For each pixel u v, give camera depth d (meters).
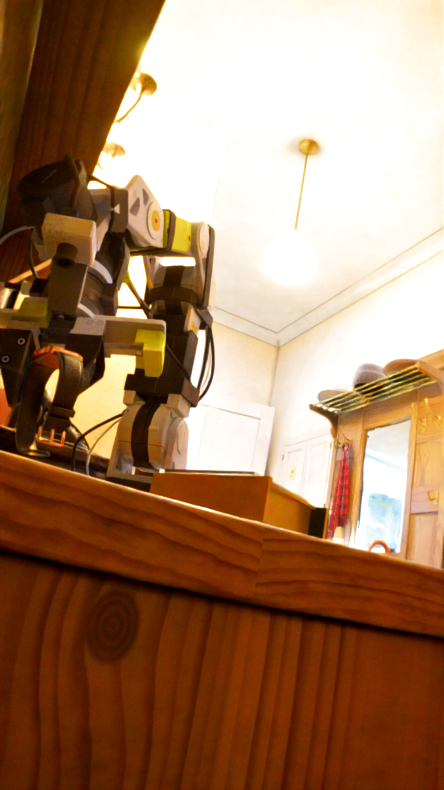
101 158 1.614
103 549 0.175
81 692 0.169
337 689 0.208
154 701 0.178
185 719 0.181
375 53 2.236
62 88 0.453
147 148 1.695
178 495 0.393
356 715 0.209
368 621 0.212
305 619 0.210
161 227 0.536
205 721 0.183
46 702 0.164
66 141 0.514
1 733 0.156
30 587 0.170
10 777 0.154
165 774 0.173
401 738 0.215
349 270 3.783
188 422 4.277
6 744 0.156
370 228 3.324
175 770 0.175
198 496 0.382
